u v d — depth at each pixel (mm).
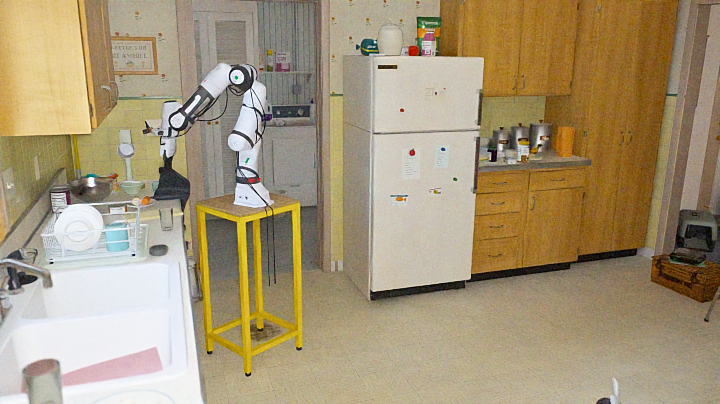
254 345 3390
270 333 3536
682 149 4570
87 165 3788
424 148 3747
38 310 1884
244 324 2982
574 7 4285
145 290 2116
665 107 4630
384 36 3723
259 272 3459
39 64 2094
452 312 3846
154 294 2129
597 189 4542
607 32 4220
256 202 2980
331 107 4223
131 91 3766
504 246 4265
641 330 3620
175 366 1424
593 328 3640
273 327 3614
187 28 3857
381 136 3631
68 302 2038
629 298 4094
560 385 3010
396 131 3659
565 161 4238
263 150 6035
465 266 4073
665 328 3650
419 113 3676
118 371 1728
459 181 3891
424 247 3928
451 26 4155
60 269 2065
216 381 3017
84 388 1327
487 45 4132
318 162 4378
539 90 4362
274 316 3460
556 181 4274
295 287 3239
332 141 4288
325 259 4492
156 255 2197
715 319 3781
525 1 4145
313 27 6658
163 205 2932
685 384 3030
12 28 2040
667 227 4722
